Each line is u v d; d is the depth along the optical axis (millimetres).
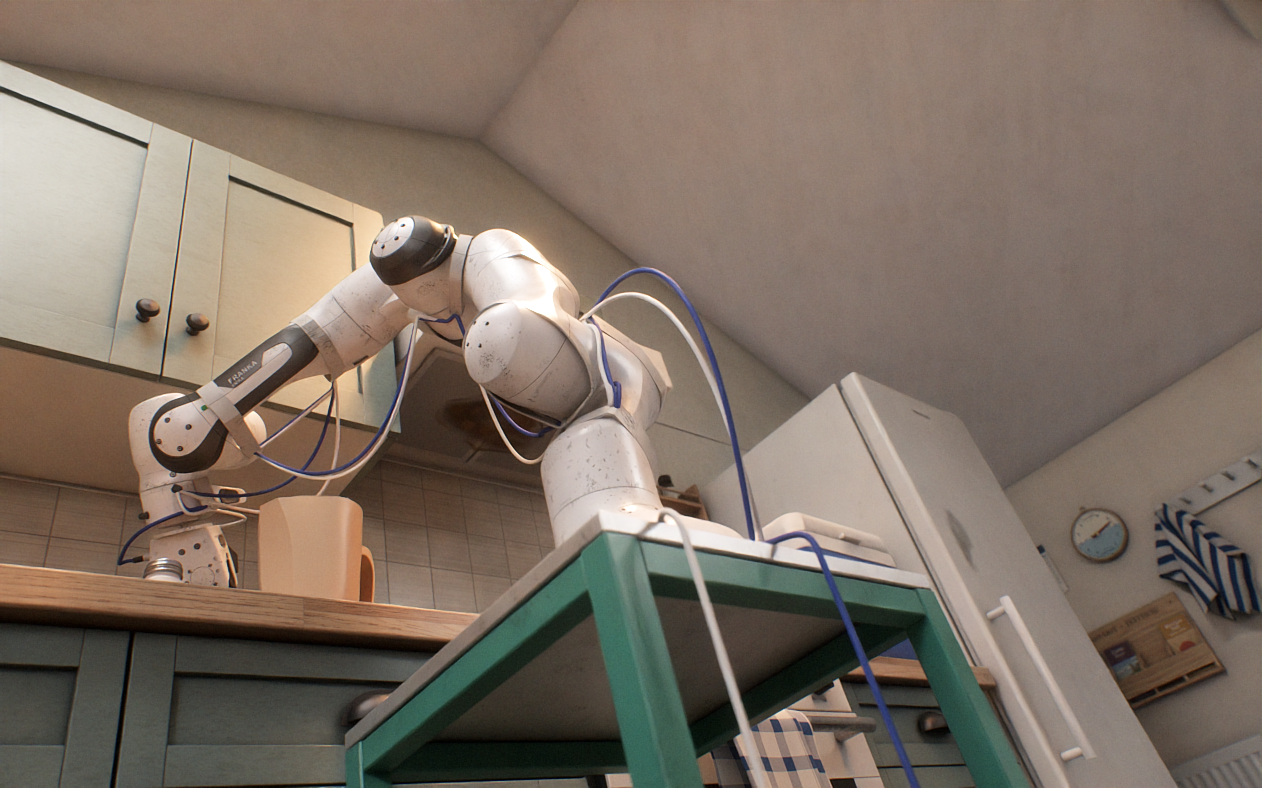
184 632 825
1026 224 3073
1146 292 3161
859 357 3472
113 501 1466
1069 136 2882
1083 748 1649
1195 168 2890
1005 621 1900
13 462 1376
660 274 781
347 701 891
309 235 1736
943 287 3252
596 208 3247
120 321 1320
